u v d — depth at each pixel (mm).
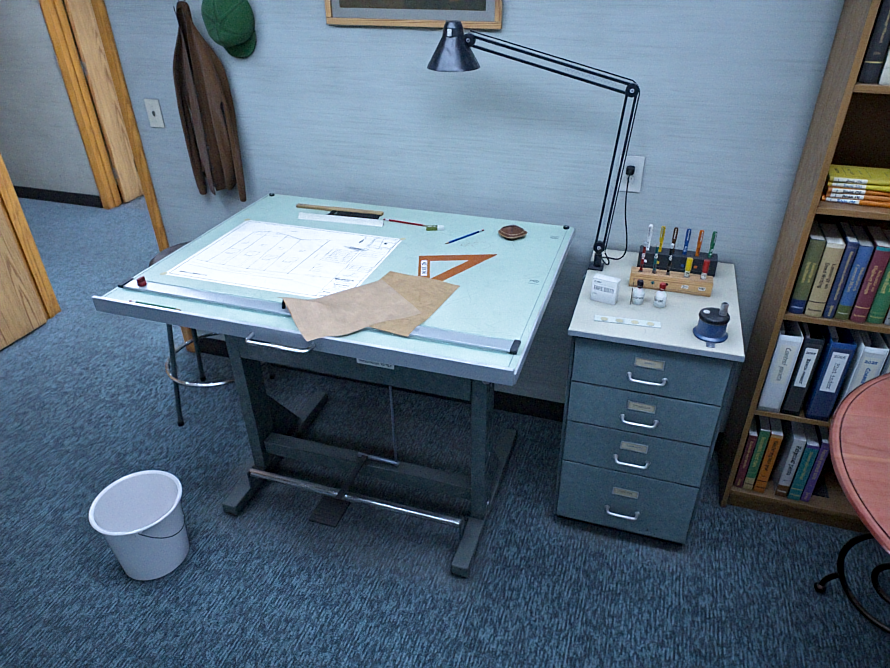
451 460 2595
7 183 3243
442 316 1724
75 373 3140
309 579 2122
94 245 4444
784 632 1946
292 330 1640
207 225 2850
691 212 2169
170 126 2644
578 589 2080
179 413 2766
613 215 2092
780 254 2033
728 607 2019
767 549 2207
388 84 2268
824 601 2034
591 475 2120
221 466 2579
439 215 2342
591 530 2285
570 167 2218
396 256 2048
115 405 2922
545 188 2284
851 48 1596
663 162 2114
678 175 2121
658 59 1965
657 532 2158
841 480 1444
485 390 1949
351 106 2353
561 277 2443
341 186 2538
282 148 2533
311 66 2323
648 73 1994
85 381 3082
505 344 1584
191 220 2864
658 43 1944
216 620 1999
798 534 2260
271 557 2199
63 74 4508
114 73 2580
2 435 2753
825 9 1776
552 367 2666
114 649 1920
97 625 1988
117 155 4964
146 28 2450
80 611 2030
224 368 3164
